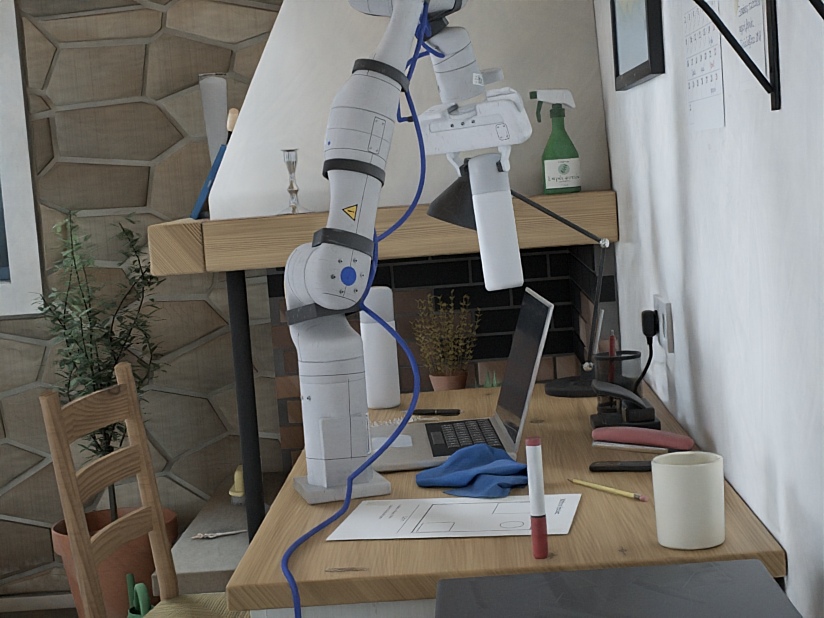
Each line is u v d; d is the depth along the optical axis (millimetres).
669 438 2091
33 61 4276
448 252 3253
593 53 3420
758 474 1790
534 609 1382
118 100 4300
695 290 2193
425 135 2538
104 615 2441
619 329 3374
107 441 4103
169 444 4370
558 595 1421
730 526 1767
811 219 1420
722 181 1898
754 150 1675
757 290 1715
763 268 1671
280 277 4249
